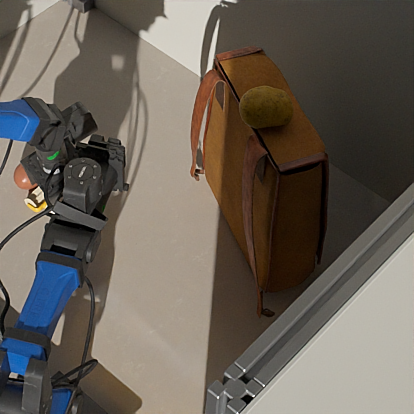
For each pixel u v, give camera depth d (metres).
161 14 2.468
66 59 2.525
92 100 2.441
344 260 1.144
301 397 1.162
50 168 2.058
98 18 2.623
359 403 1.446
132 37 2.583
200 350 2.025
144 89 2.470
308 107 2.285
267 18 2.211
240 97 1.949
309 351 1.080
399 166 2.188
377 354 1.359
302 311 1.101
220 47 2.382
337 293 1.117
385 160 2.208
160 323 2.061
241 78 1.978
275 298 2.108
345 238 2.210
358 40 2.059
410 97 2.049
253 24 2.254
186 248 2.179
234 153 2.039
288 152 1.864
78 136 2.018
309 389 1.171
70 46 2.554
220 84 1.996
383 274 1.147
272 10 2.186
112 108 2.427
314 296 1.113
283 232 1.965
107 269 2.138
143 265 2.148
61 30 2.590
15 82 2.469
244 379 1.065
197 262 2.157
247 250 2.124
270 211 1.931
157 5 2.458
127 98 2.449
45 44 2.556
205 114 2.425
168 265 2.150
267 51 2.274
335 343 1.148
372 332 1.264
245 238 2.115
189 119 2.413
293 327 1.098
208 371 1.997
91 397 1.953
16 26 2.582
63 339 2.030
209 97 1.986
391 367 1.486
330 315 1.099
